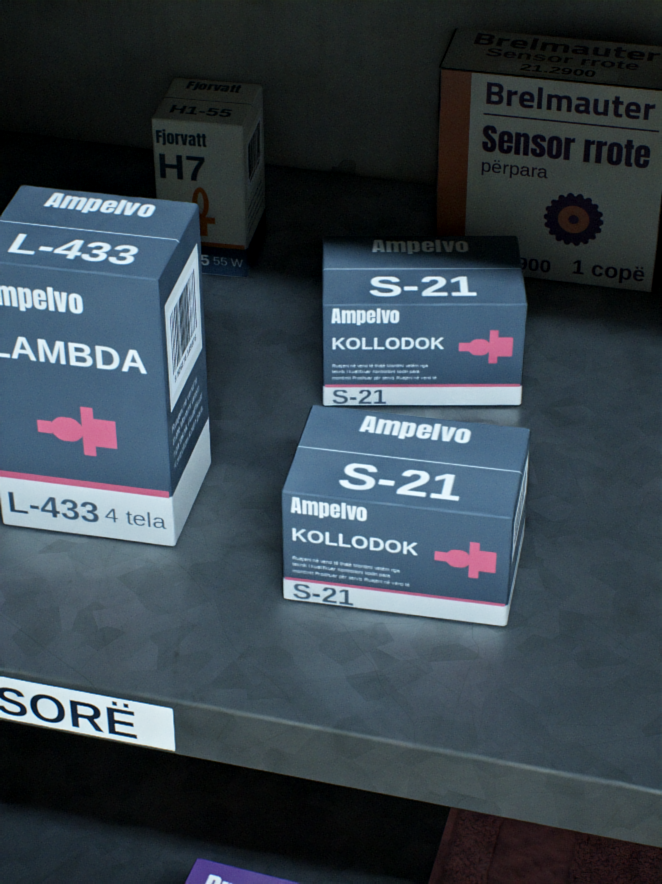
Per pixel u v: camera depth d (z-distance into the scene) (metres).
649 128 0.949
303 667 0.782
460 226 1.003
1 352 0.800
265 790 1.197
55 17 1.100
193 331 0.827
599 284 1.004
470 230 1.003
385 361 0.907
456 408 0.921
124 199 0.813
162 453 0.813
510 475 0.789
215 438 0.903
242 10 1.068
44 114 1.137
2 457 0.831
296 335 0.970
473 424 0.817
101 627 0.801
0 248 0.783
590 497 0.867
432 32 1.046
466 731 0.753
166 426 0.805
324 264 0.917
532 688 0.772
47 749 1.225
